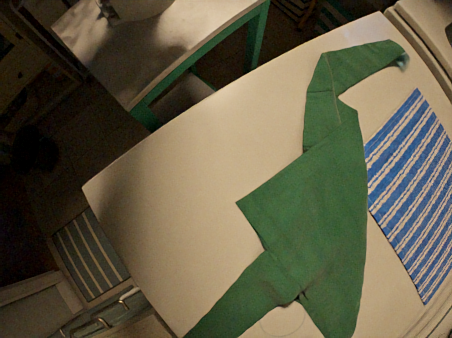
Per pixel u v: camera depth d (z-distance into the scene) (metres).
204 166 0.283
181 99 0.929
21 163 1.043
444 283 0.250
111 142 1.231
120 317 0.410
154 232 0.270
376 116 0.295
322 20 1.151
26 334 0.561
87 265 1.113
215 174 0.281
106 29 0.345
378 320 0.246
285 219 0.260
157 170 0.282
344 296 0.248
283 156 0.285
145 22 0.345
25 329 0.577
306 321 0.251
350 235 0.253
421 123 0.290
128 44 0.337
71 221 1.152
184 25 0.342
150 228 0.271
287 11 1.330
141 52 0.334
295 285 0.240
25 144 1.081
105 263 1.118
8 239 1.122
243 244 0.268
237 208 0.275
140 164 0.283
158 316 0.260
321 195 0.265
